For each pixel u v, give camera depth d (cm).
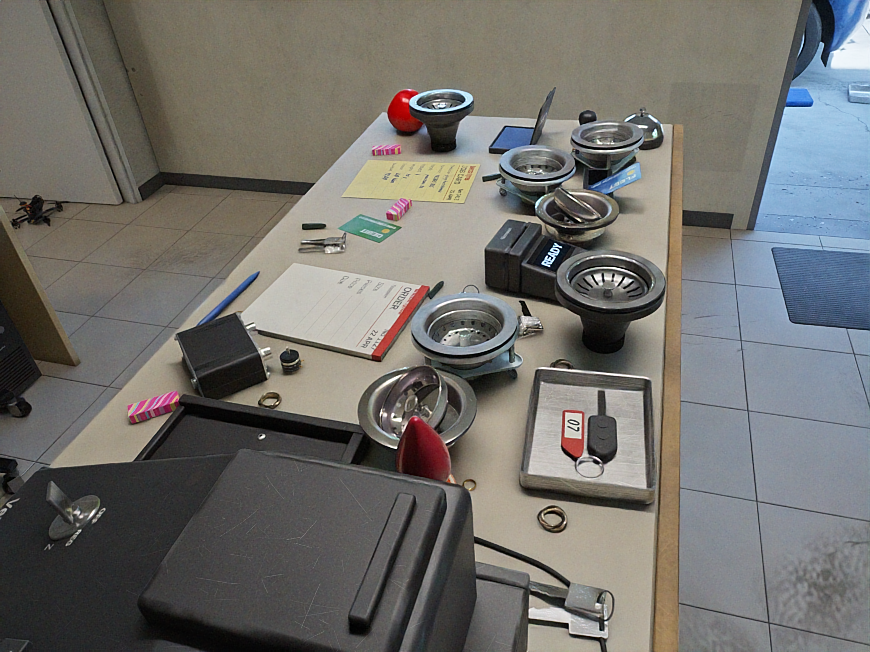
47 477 48.3
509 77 266.6
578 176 112.9
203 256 288.2
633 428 66.7
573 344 78.2
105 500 42.6
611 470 62.8
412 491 34.9
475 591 42.0
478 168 117.8
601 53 251.5
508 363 72.8
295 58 287.5
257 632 29.5
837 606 148.4
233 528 33.8
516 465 64.5
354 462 64.1
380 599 30.2
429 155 123.8
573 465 63.5
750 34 234.0
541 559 56.3
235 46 292.1
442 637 33.6
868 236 266.5
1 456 201.6
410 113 120.6
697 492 174.9
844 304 232.5
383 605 30.0
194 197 335.1
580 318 75.9
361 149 128.2
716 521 167.6
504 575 43.8
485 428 68.6
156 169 342.9
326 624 29.5
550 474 62.9
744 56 238.6
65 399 220.3
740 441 187.6
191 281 272.9
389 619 29.5
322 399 73.6
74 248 301.3
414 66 274.8
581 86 260.8
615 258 76.3
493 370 71.8
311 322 83.7
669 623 51.3
